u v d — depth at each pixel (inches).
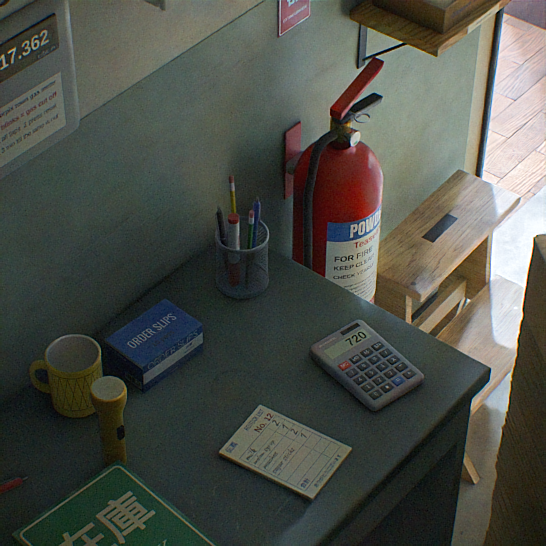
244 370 84.69
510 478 96.96
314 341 86.44
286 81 91.94
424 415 82.12
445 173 116.86
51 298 82.33
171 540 74.64
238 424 81.61
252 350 85.88
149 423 81.67
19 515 76.91
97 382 76.11
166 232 88.66
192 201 89.43
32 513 77.00
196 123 86.10
